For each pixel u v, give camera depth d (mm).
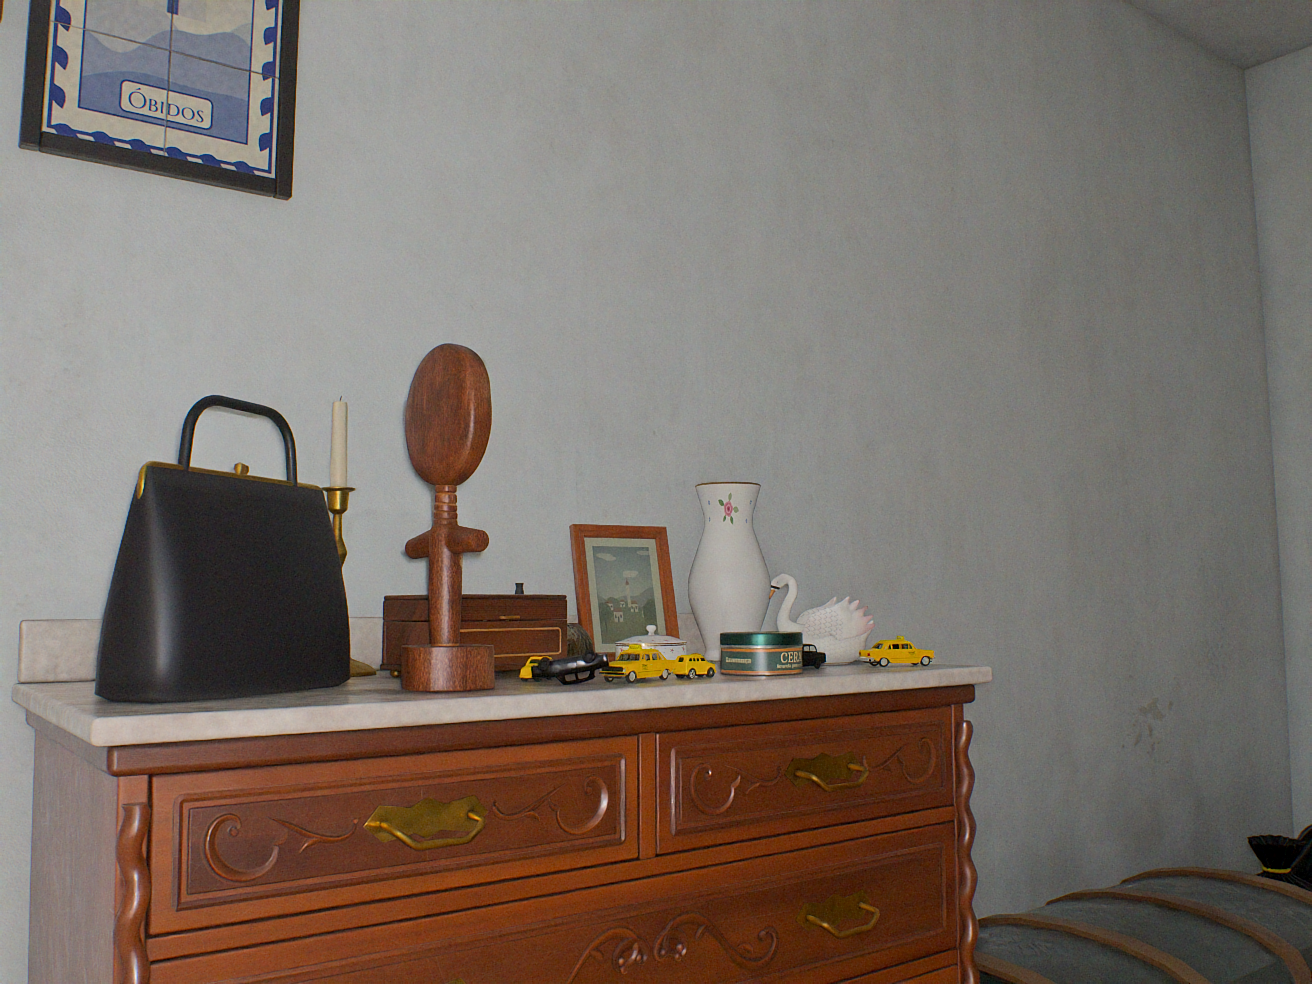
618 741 1152
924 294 2258
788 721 1293
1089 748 2457
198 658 999
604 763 1140
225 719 897
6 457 1274
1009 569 2343
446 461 1124
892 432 2165
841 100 2165
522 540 1665
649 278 1849
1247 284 3092
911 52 2305
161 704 963
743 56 2020
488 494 1639
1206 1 2834
